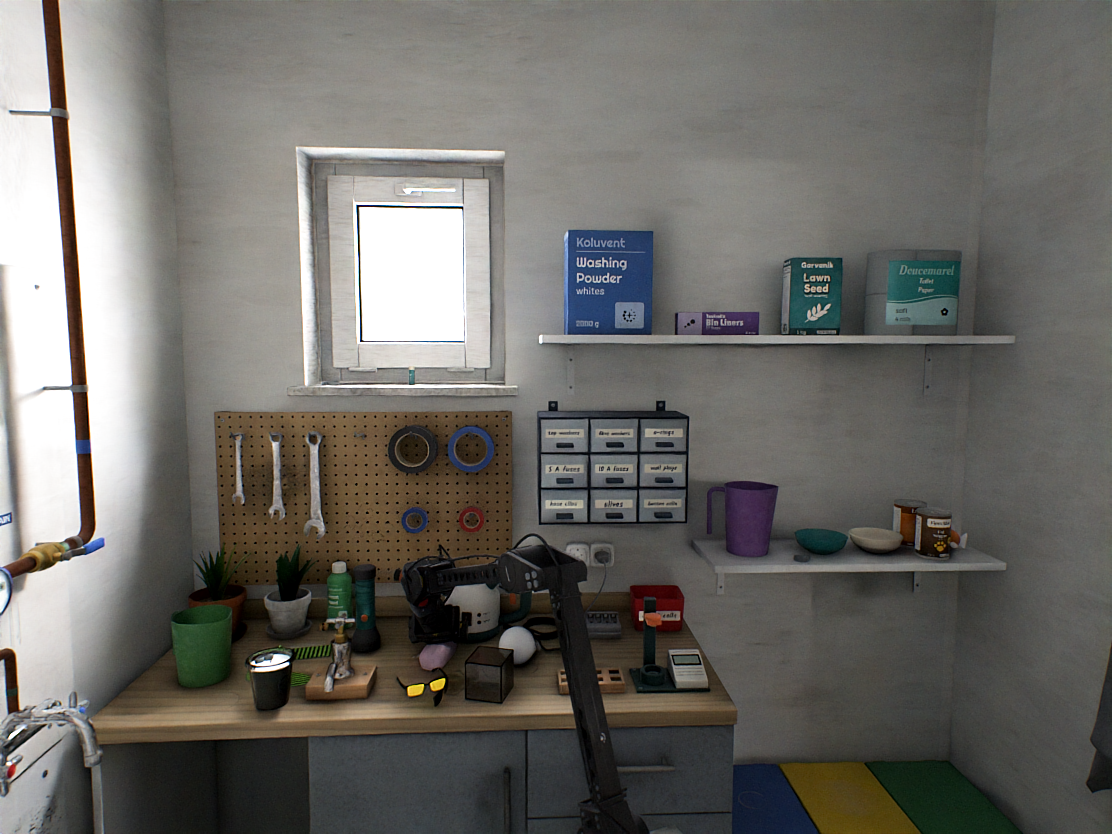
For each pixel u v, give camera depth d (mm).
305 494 1785
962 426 1882
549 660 1580
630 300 1660
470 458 1799
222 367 1765
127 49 1527
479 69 1728
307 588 1832
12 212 1181
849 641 1925
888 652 1934
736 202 1792
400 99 1725
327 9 1696
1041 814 1632
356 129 1726
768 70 1764
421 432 1718
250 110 1709
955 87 1793
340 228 1844
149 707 1382
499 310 1906
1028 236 1659
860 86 1780
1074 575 1526
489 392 1757
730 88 1764
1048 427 1596
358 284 1882
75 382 1218
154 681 1487
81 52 1369
